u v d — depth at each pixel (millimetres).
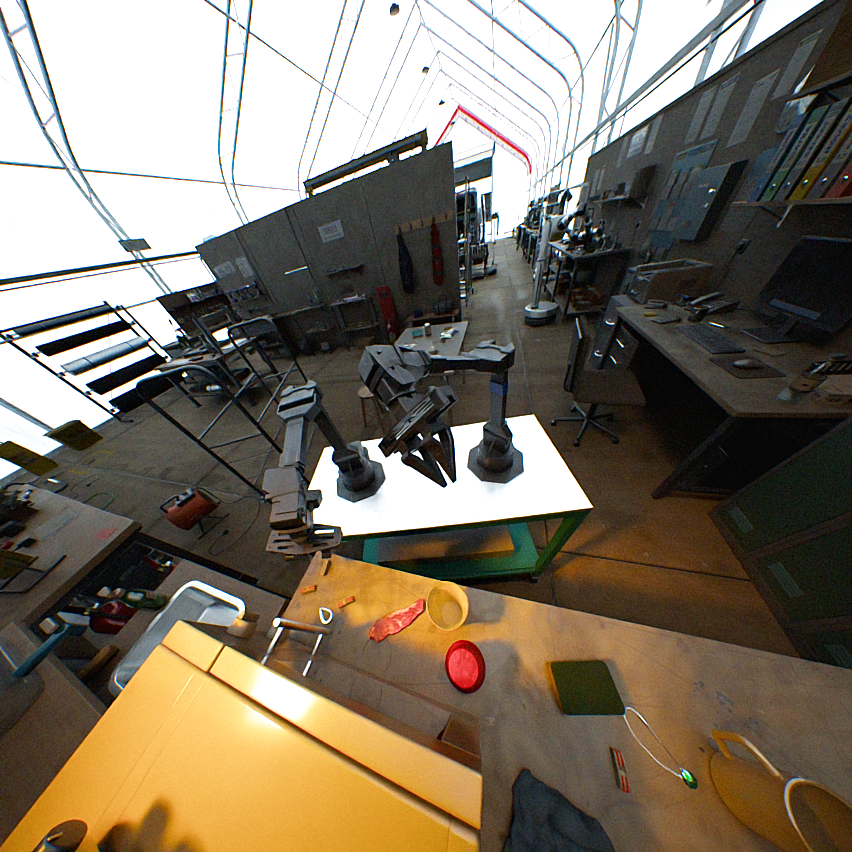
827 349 1051
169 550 1090
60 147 3767
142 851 180
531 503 690
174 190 5350
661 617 1026
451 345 2011
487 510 703
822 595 800
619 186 2949
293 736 215
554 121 8022
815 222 1156
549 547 913
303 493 417
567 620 432
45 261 3834
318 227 3452
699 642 372
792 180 1056
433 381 3084
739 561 1101
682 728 316
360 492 844
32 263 3719
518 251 11034
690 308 1601
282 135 6885
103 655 608
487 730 355
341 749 205
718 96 1713
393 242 3371
